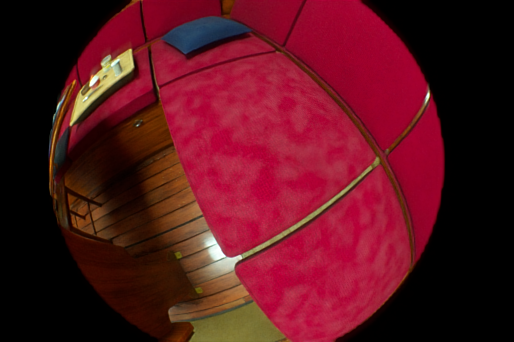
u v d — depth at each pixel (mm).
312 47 523
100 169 692
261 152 428
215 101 494
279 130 454
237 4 726
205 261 707
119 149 694
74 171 535
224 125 459
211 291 640
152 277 389
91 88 493
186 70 586
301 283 304
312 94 531
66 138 436
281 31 608
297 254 341
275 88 523
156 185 849
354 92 466
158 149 899
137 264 359
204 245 740
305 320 254
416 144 301
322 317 249
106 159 677
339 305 258
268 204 386
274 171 412
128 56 572
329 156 437
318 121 476
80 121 468
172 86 545
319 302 274
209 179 408
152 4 484
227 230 364
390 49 244
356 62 399
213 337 481
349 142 459
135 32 616
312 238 358
